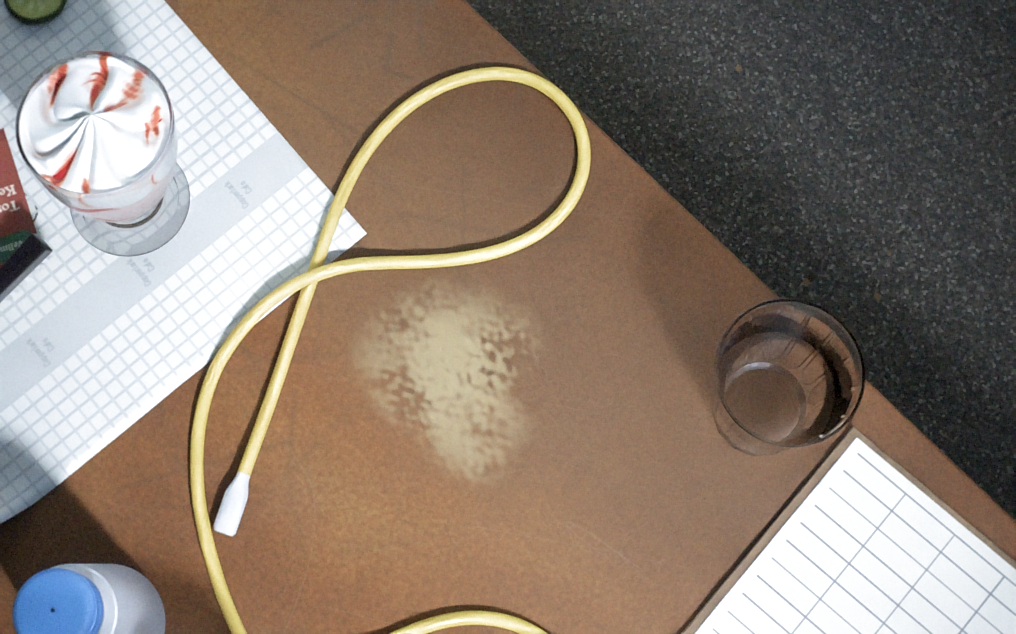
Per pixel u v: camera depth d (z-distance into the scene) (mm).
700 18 1901
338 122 935
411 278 913
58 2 947
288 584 872
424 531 880
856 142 1866
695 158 1860
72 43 945
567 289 912
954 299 1822
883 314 1817
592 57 1889
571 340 905
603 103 1875
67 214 920
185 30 948
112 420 893
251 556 876
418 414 895
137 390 896
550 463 889
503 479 887
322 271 899
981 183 1855
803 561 872
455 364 901
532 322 908
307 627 867
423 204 924
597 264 916
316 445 890
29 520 880
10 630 866
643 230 921
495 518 881
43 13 945
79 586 764
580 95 1877
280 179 926
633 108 1874
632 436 893
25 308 907
